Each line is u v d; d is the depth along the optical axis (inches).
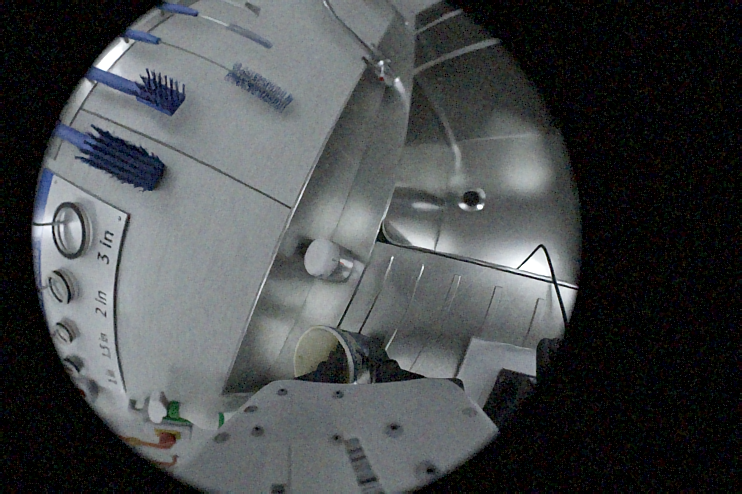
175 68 4.97
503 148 8.57
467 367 2.61
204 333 9.01
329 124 11.42
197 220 8.15
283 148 10.01
